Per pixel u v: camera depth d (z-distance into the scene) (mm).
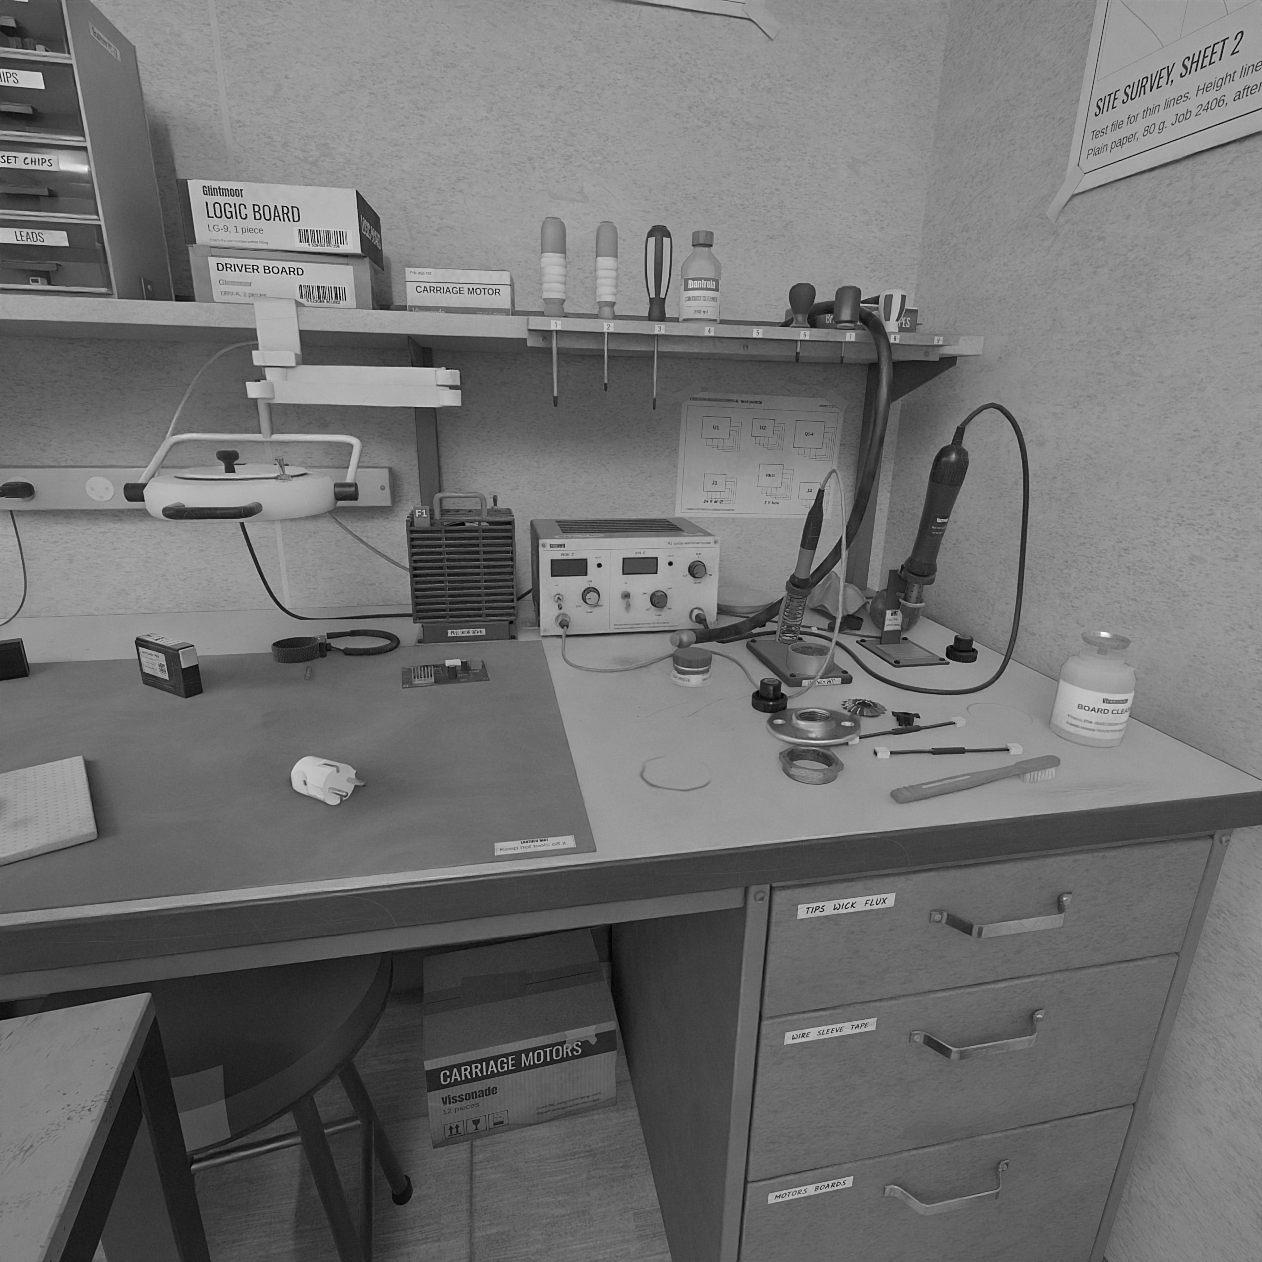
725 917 657
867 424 1234
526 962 1267
